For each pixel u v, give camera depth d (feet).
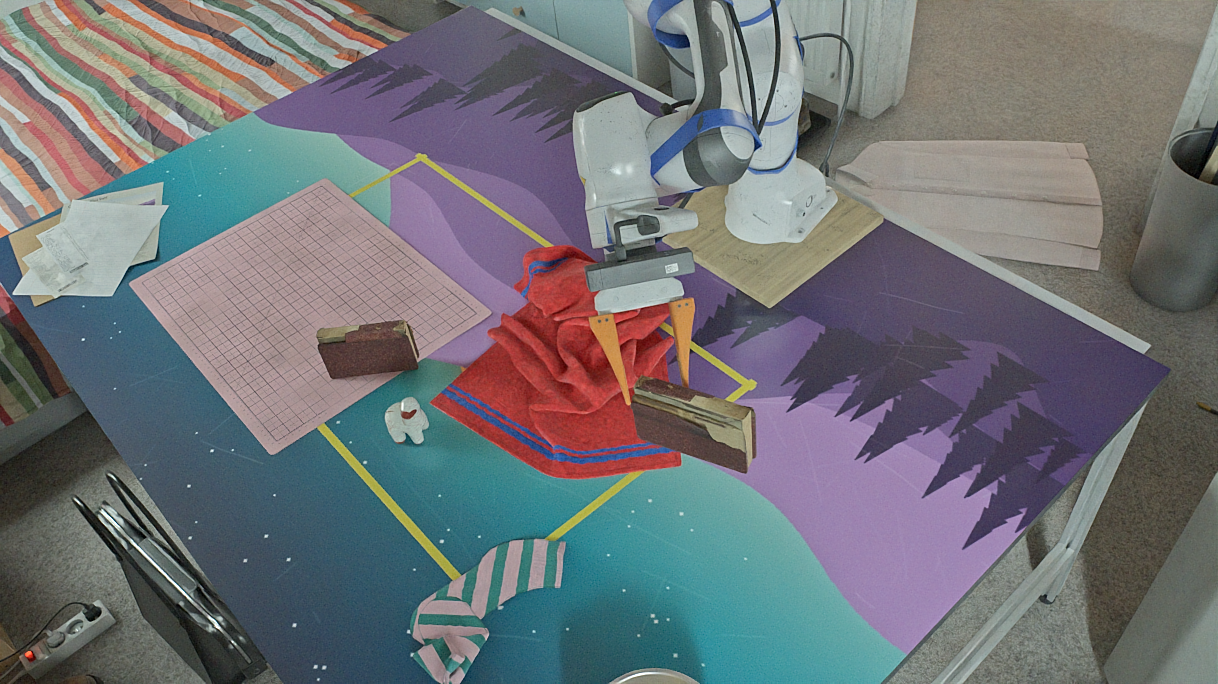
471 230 6.429
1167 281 8.391
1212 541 4.889
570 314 5.636
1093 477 5.814
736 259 5.935
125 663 7.103
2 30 10.408
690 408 3.921
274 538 4.909
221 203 6.871
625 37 11.074
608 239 3.861
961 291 5.678
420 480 5.081
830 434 5.061
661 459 5.026
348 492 5.066
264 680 6.927
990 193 9.834
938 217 9.653
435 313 5.910
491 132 7.177
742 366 5.428
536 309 5.853
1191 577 5.119
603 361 5.506
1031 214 9.570
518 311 5.855
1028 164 10.083
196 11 10.215
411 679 4.337
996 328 5.460
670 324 5.694
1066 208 9.596
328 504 5.025
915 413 5.106
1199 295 8.408
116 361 5.875
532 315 5.822
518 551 4.732
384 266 6.245
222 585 4.746
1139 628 5.762
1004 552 4.539
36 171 8.456
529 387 5.437
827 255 5.892
